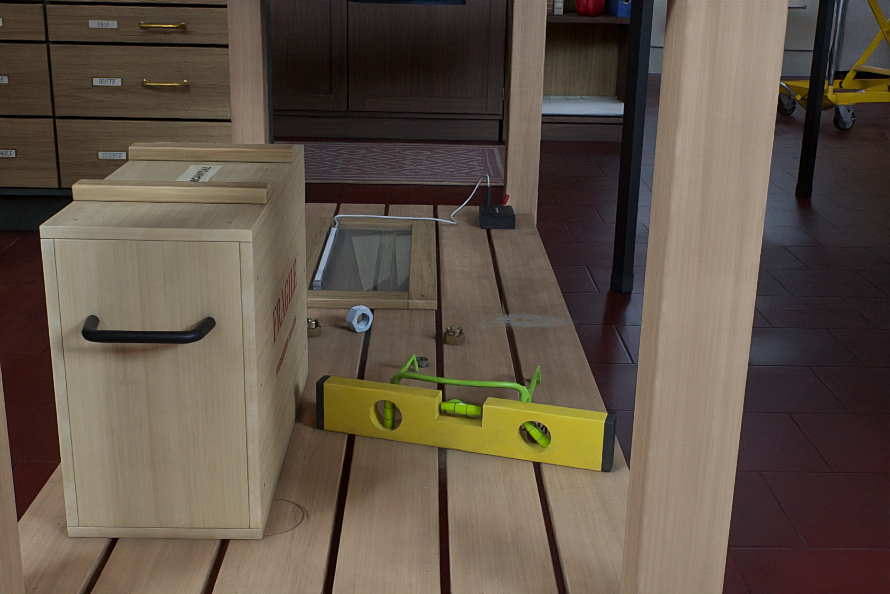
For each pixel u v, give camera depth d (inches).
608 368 73.20
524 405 41.91
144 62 96.50
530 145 79.23
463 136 157.07
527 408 41.64
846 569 49.98
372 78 153.09
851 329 81.87
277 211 38.58
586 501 39.08
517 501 38.97
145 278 33.32
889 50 243.21
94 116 97.90
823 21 119.38
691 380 28.00
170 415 34.70
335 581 33.86
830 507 55.53
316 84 153.23
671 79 26.69
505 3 150.04
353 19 150.40
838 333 80.94
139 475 35.31
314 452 42.35
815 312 85.54
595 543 36.34
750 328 27.62
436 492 39.48
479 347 53.78
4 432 30.34
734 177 26.42
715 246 26.93
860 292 90.85
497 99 153.98
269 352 37.14
